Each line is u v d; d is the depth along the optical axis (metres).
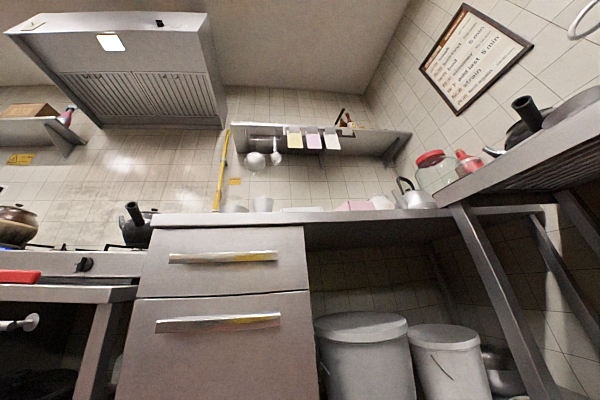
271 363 0.342
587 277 0.495
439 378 0.516
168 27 0.852
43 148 1.205
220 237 0.455
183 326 0.330
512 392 0.521
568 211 0.519
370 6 1.278
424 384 0.558
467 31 0.867
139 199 1.113
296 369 0.342
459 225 0.442
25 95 1.456
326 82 1.849
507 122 0.734
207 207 1.144
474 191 0.389
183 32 0.853
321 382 0.664
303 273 0.436
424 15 1.135
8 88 1.481
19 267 0.431
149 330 0.343
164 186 1.179
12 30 0.738
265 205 0.537
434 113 1.120
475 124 0.875
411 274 1.080
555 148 0.254
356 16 1.337
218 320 0.342
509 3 0.674
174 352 0.331
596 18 0.465
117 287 0.371
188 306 0.374
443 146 1.066
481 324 0.821
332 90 1.937
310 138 1.134
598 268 0.474
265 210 0.533
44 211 0.992
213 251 0.436
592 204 0.492
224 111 1.485
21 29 0.738
